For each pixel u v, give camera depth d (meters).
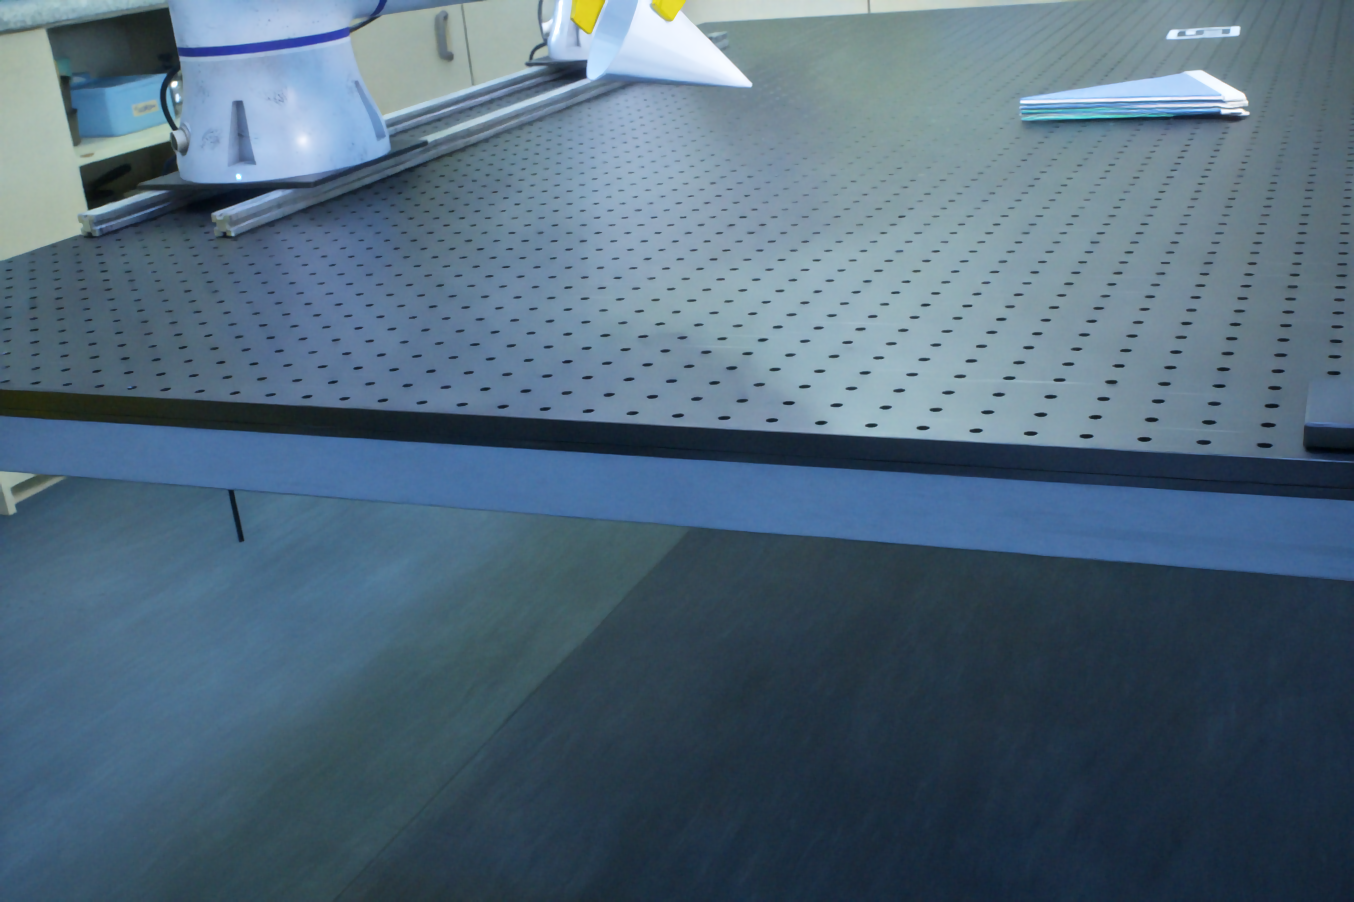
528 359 0.892
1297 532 0.673
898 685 2.041
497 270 1.102
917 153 1.364
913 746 1.900
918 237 1.075
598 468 0.802
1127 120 1.417
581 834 1.792
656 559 2.484
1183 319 0.844
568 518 2.677
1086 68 1.742
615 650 2.208
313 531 2.732
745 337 0.890
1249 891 1.586
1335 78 1.523
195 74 1.406
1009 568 2.333
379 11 1.477
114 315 1.085
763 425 0.750
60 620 2.482
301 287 1.111
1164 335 0.821
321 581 2.528
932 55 1.972
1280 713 1.891
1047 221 1.083
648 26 0.893
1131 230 1.037
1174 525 0.693
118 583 2.599
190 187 1.426
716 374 0.831
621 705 2.061
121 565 2.671
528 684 2.138
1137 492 0.694
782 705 2.021
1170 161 1.232
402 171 1.532
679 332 0.913
